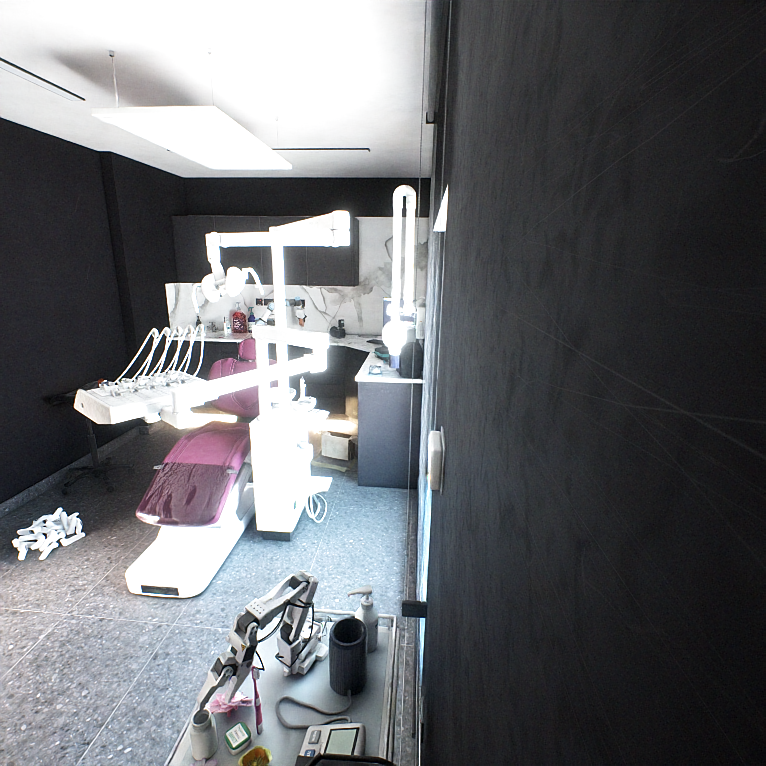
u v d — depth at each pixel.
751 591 0.076
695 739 0.089
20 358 3.202
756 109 0.079
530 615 0.214
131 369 4.433
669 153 0.107
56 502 3.305
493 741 0.288
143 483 3.614
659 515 0.106
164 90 2.467
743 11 0.083
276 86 2.390
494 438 0.331
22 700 1.814
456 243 0.785
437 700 0.797
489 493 0.343
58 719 1.743
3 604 2.319
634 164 0.125
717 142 0.089
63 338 3.587
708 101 0.093
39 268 3.331
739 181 0.083
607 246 0.142
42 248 3.350
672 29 0.108
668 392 0.104
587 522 0.149
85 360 3.837
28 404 3.284
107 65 2.154
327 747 0.814
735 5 0.085
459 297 0.681
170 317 4.912
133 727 1.721
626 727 0.117
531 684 0.207
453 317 0.788
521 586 0.233
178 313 5.072
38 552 2.738
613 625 0.127
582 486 0.155
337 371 4.919
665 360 0.106
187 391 1.867
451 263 0.899
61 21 1.754
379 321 5.316
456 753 0.483
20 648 2.058
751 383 0.078
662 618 0.102
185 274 5.012
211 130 2.177
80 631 2.162
